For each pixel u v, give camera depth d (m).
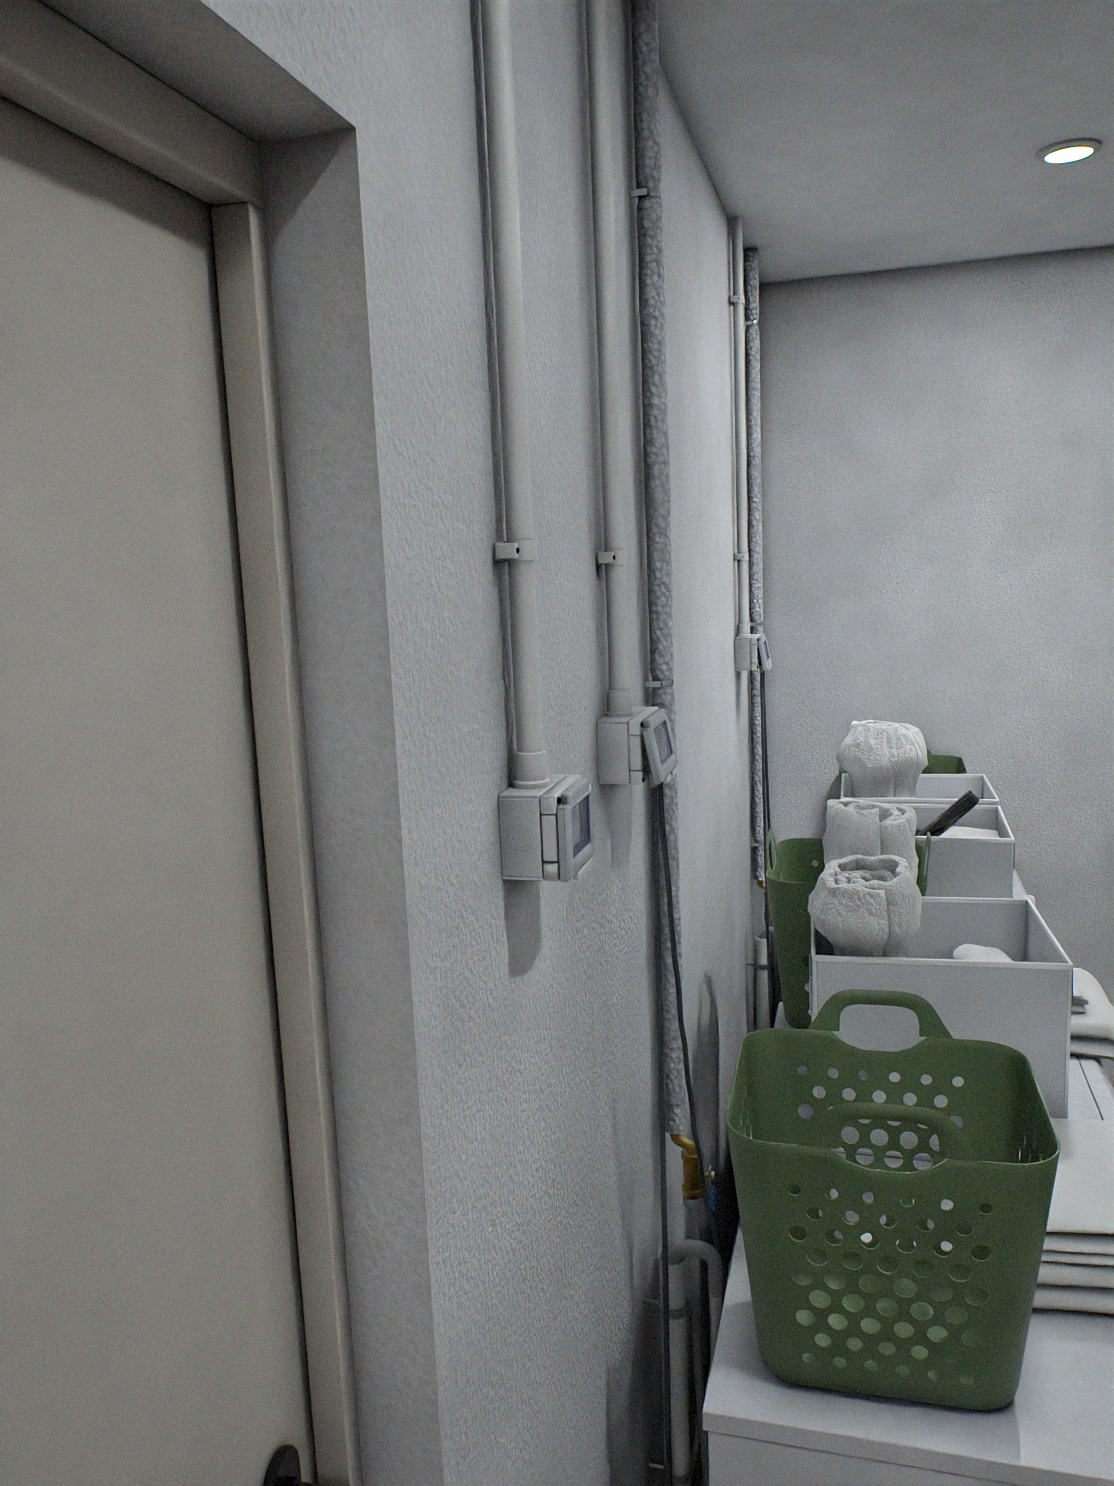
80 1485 0.647
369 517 0.792
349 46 0.741
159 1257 0.719
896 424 3.302
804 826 3.565
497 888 1.036
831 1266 1.225
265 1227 0.844
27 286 0.605
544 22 1.181
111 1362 0.673
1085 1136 1.618
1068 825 3.347
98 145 0.652
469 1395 0.966
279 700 0.812
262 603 0.803
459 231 0.939
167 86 0.670
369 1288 0.897
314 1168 0.868
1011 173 2.439
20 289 0.600
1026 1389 1.269
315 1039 0.850
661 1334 1.694
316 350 0.783
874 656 3.423
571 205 1.288
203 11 0.587
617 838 1.525
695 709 2.196
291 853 0.829
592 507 1.386
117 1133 0.678
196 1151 0.758
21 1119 0.602
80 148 0.646
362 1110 0.872
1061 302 3.134
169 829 0.728
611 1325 1.493
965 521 3.292
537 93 1.157
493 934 1.026
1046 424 3.193
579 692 1.326
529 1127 1.134
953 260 3.163
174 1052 0.734
